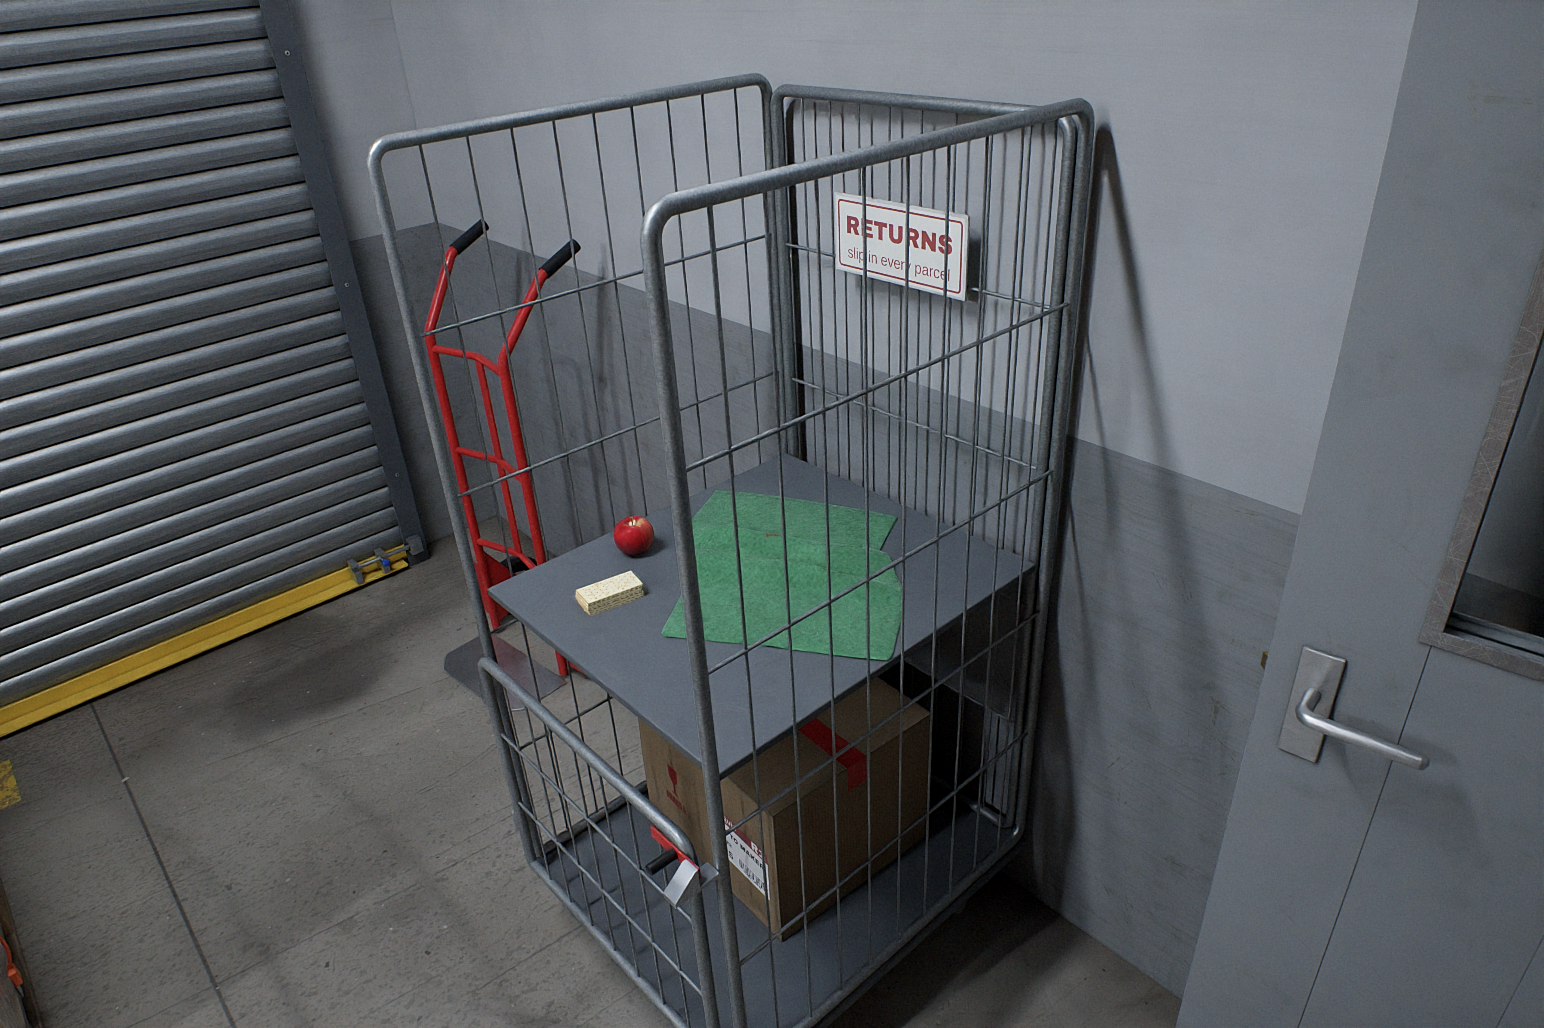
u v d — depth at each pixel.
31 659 2.846
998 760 2.119
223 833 2.485
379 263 3.195
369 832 2.465
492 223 2.970
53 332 2.619
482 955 2.144
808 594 1.724
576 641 1.656
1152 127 1.371
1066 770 1.973
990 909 2.175
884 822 2.006
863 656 1.573
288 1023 2.024
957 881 2.031
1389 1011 1.330
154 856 2.429
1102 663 1.800
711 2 1.931
